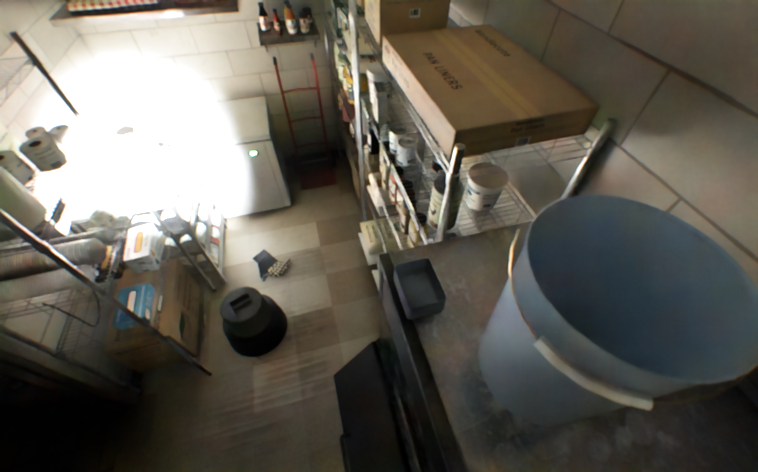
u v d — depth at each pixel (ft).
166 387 7.177
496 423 2.026
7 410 6.500
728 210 2.204
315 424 6.751
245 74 9.336
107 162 7.216
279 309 7.787
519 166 4.303
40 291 4.335
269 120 9.235
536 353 1.471
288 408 6.935
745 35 1.946
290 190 11.159
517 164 4.335
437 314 2.483
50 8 6.916
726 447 1.956
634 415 2.060
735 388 2.166
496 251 2.863
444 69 3.337
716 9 2.050
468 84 3.141
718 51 2.083
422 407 2.410
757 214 2.062
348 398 4.306
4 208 3.502
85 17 6.647
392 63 3.783
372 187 7.226
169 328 6.185
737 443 1.969
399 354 2.949
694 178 2.361
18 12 6.037
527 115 2.802
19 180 4.195
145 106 9.250
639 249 1.708
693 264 1.518
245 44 8.785
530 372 1.595
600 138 2.929
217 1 7.303
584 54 3.022
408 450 4.846
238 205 9.913
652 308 1.744
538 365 1.505
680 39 2.268
